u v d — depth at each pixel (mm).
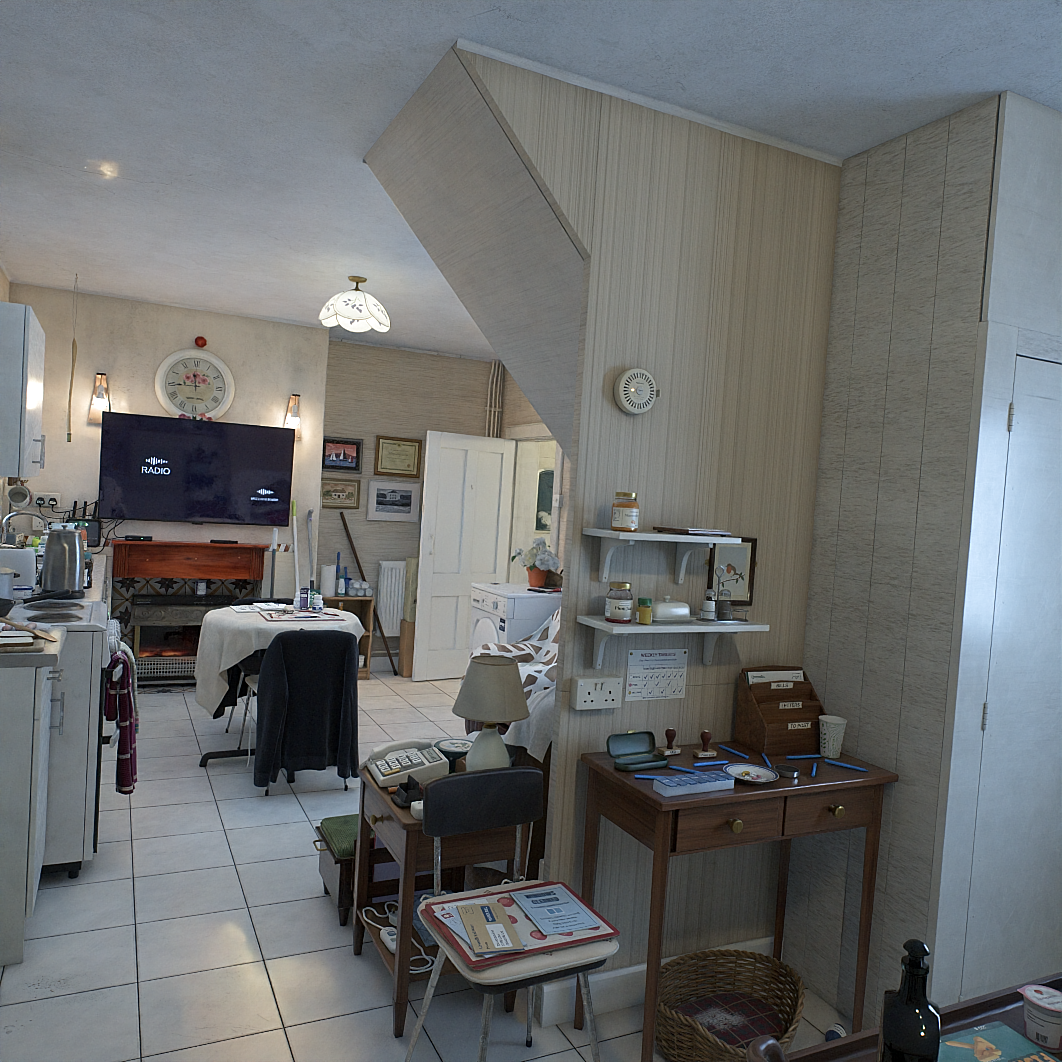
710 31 2015
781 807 2234
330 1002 2451
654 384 2399
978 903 2350
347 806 3953
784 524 2687
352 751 4092
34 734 2524
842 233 2679
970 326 2262
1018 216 2244
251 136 2809
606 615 2288
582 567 2377
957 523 2273
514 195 2398
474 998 2516
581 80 2275
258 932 2805
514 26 2048
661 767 2304
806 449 2706
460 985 2578
